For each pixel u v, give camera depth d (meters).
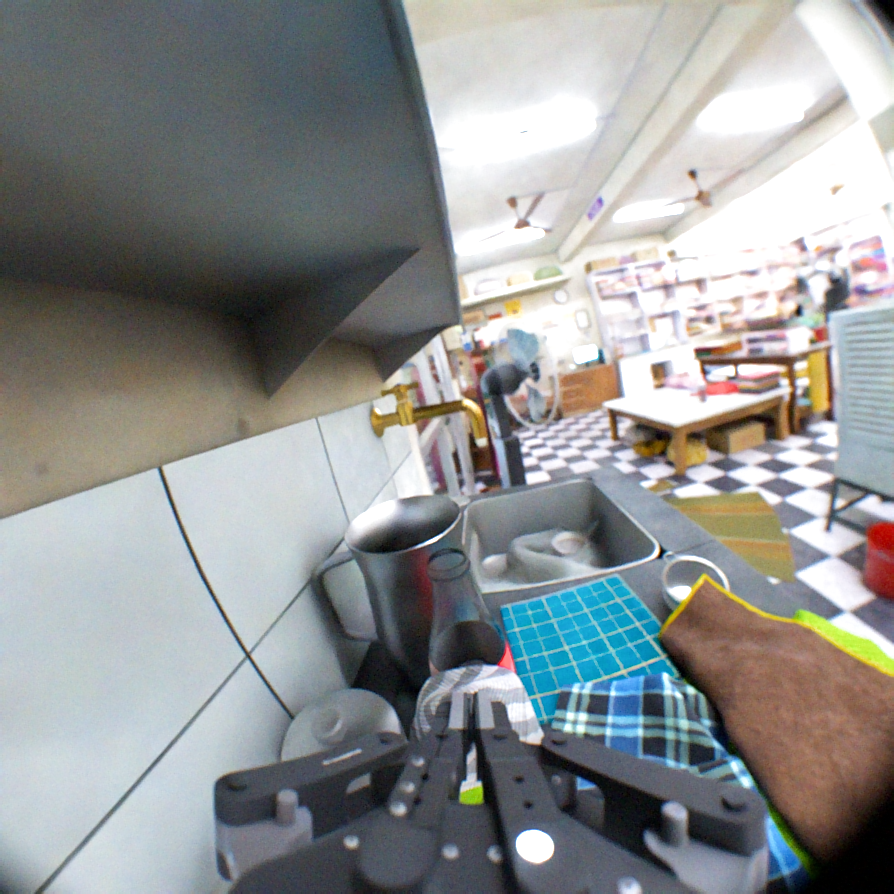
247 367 0.246
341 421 0.392
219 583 0.156
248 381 0.244
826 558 0.484
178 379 0.173
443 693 0.113
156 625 0.108
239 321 0.245
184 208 0.096
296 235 0.151
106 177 0.062
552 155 1.893
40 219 0.059
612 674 0.169
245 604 0.169
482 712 0.077
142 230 0.096
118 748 0.060
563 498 0.594
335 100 0.069
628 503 0.423
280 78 0.055
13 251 0.062
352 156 0.100
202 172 0.081
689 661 0.133
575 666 0.193
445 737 0.061
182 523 0.146
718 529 0.985
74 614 0.074
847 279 0.889
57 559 0.076
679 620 0.171
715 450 1.677
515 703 0.099
